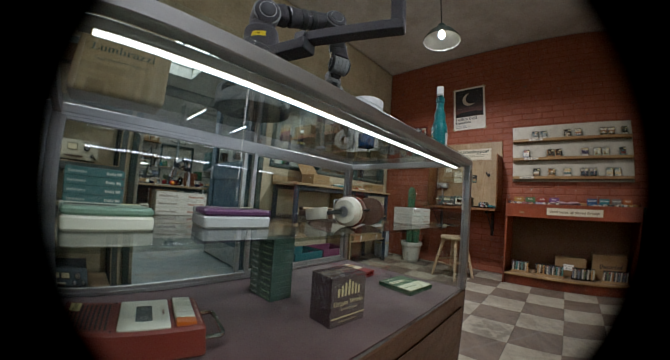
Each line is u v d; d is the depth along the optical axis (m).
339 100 0.423
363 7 2.808
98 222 0.287
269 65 0.326
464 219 0.954
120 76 0.514
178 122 8.030
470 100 3.497
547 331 1.494
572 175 2.652
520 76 3.101
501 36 3.028
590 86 2.577
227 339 0.491
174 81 5.040
